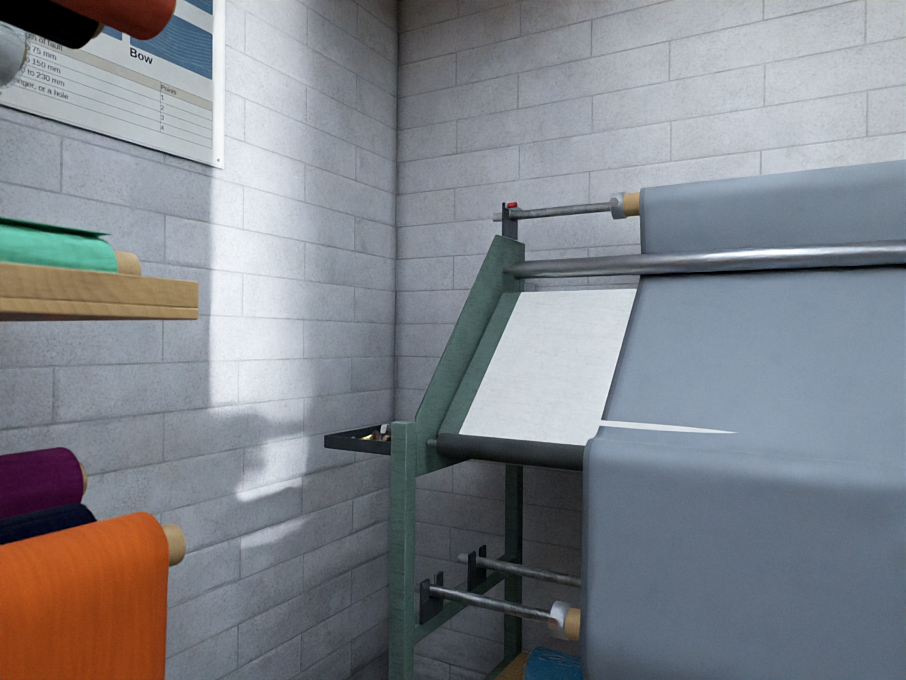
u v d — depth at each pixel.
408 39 2.224
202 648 1.555
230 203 1.617
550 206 1.967
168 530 0.897
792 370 1.268
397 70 2.245
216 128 1.570
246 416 1.665
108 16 0.796
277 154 1.757
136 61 1.389
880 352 1.230
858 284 1.365
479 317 1.667
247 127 1.664
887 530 1.007
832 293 1.372
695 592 1.136
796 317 1.359
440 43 2.162
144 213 1.414
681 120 1.786
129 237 1.384
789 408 1.210
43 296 0.689
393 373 2.231
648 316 1.512
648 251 1.616
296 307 1.820
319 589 1.912
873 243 1.352
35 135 1.221
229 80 1.613
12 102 1.180
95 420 1.325
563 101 1.952
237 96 1.637
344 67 1.998
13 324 1.190
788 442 1.161
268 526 1.737
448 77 2.146
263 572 1.722
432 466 1.472
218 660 1.595
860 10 1.585
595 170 1.902
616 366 1.434
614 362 1.445
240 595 1.654
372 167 2.121
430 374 2.171
